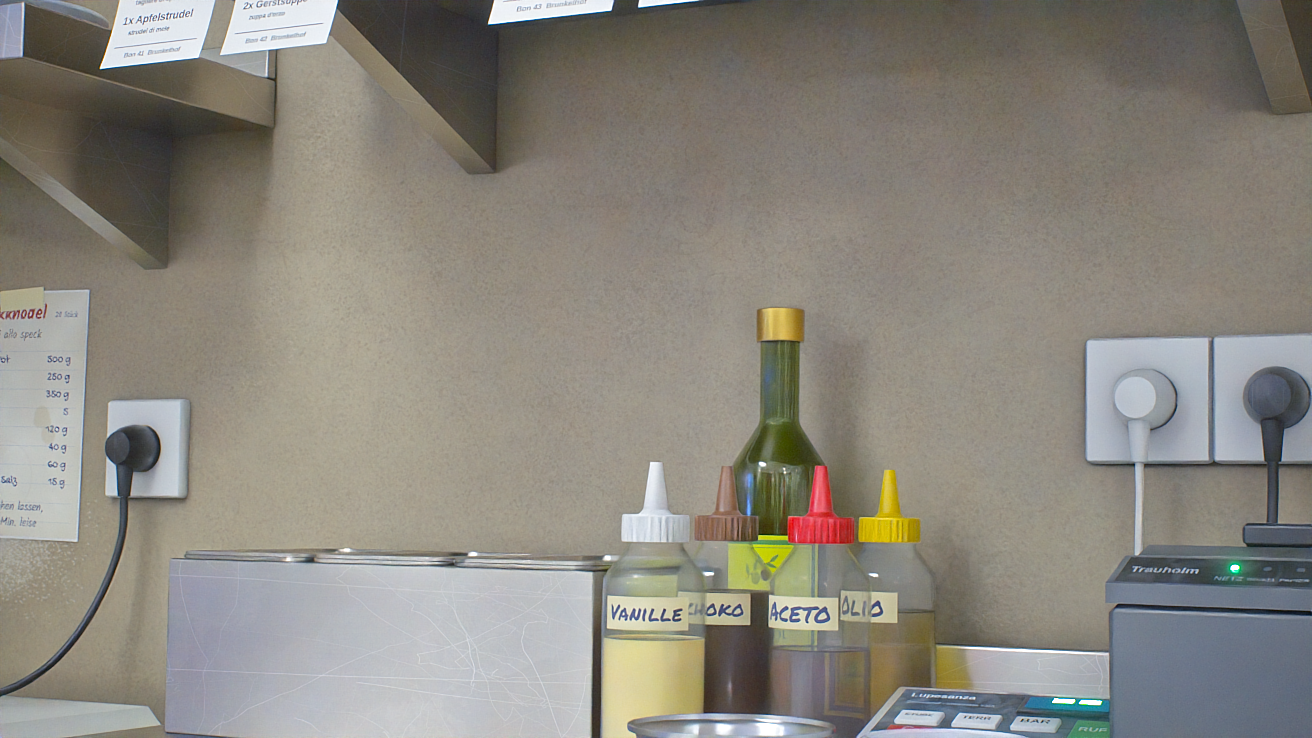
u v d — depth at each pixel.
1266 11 1.171
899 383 1.372
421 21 1.444
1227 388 1.262
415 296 1.558
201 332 1.653
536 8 1.139
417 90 1.438
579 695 1.214
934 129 1.373
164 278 1.674
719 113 1.449
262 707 1.321
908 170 1.380
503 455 1.512
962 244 1.359
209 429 1.642
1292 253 1.259
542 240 1.510
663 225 1.464
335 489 1.581
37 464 1.723
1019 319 1.337
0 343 1.752
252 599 1.330
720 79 1.451
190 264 1.663
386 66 1.412
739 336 1.430
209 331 1.649
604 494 1.471
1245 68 1.280
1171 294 1.292
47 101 1.534
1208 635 0.980
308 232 1.610
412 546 1.544
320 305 1.599
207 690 1.342
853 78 1.403
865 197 1.393
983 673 1.311
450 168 1.552
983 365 1.346
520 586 1.238
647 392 1.460
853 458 1.384
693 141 1.457
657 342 1.459
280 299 1.618
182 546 1.646
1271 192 1.268
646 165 1.473
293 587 1.316
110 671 1.672
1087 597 1.303
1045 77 1.340
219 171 1.655
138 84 1.488
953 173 1.365
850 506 1.382
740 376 1.427
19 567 1.726
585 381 1.484
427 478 1.542
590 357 1.484
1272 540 1.040
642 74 1.480
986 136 1.356
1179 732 0.985
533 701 1.228
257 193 1.636
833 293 1.399
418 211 1.563
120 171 1.625
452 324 1.541
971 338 1.351
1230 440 1.259
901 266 1.377
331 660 1.298
